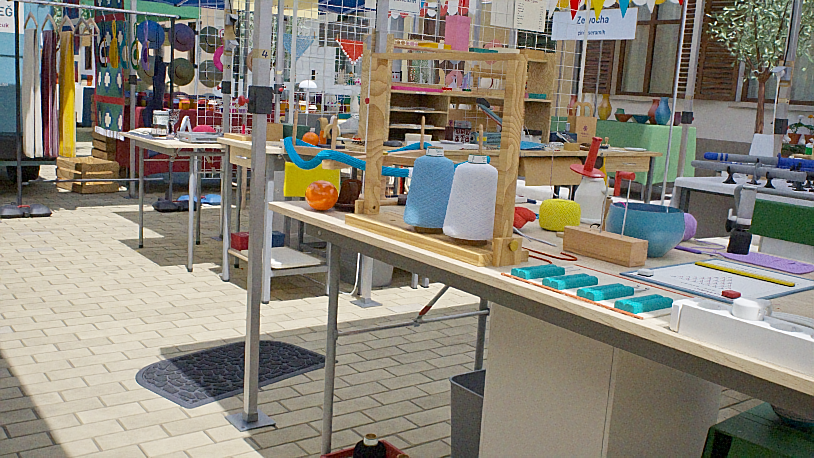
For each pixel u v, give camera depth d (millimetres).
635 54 9908
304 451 2309
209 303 3756
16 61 5535
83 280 4002
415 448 2366
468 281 1497
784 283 1393
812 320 1162
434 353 3243
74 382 2690
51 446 2222
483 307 2297
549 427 1623
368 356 3152
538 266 1362
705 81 8807
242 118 6958
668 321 1125
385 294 4125
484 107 4815
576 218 1823
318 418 2533
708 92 8900
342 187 1957
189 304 3706
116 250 4726
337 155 1804
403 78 13466
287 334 3359
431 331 3535
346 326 3527
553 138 5398
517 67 1373
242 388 2724
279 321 3539
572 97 8864
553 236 1766
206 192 7359
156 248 4855
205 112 6671
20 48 6181
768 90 8526
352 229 1689
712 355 1013
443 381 2933
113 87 7108
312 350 3178
